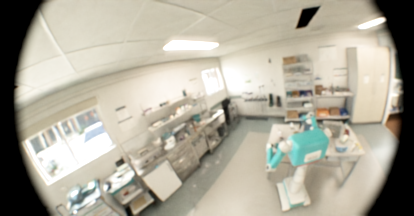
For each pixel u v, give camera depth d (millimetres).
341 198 609
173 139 2208
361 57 1065
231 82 4296
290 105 2935
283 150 912
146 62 1893
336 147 859
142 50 1251
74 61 593
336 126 985
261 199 1312
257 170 1919
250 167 2055
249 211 1183
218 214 1262
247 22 1194
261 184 1585
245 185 1680
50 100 713
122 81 1740
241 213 1189
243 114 4457
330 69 2046
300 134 918
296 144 834
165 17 723
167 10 637
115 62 1198
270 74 3296
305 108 2599
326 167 1227
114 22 502
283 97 3270
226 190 1688
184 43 1537
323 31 1670
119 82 1695
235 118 4409
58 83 680
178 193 1797
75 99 1072
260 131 3176
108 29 533
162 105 2144
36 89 376
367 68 1014
